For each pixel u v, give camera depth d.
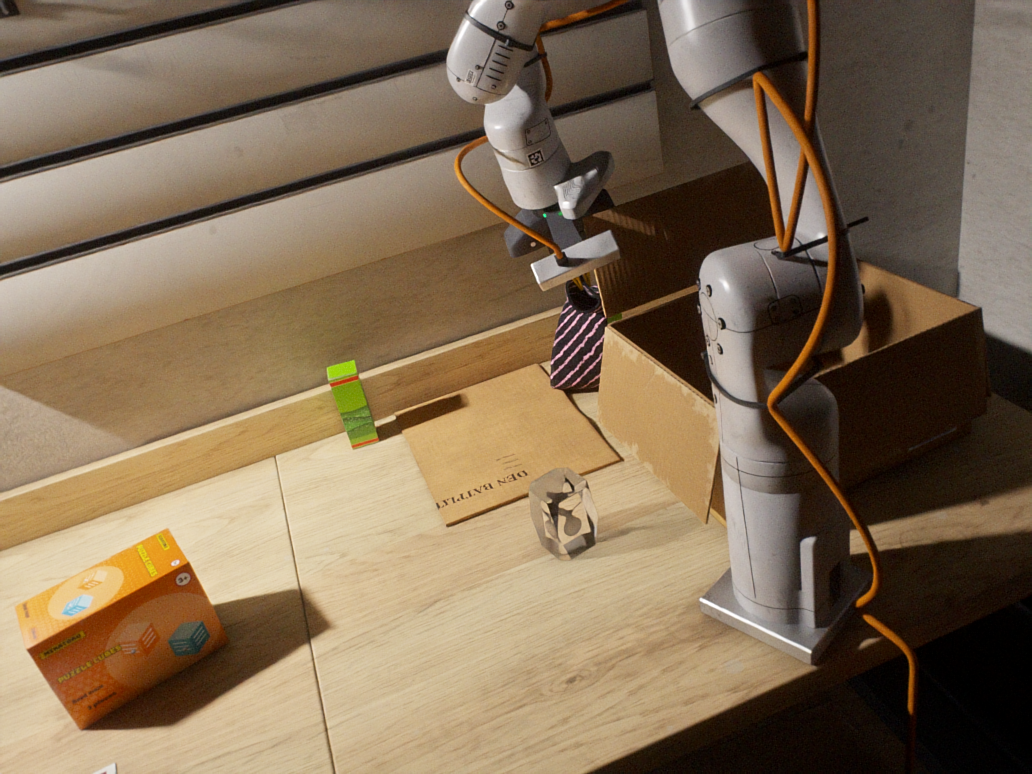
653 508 0.932
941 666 1.689
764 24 0.576
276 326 1.123
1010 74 1.248
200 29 0.937
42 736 0.819
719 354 0.633
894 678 1.687
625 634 0.789
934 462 0.908
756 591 0.737
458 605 0.862
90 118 0.938
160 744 0.783
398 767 0.714
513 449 1.068
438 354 1.192
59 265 0.989
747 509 0.695
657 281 1.002
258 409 1.150
